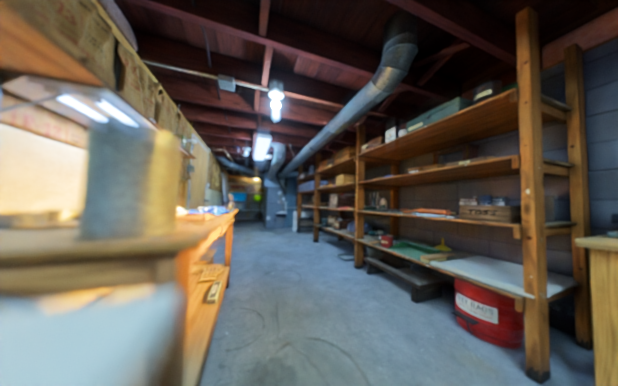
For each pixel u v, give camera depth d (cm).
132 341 9.0
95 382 6.9
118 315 10.9
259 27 88.1
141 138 33.3
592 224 90.2
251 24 90.9
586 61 93.9
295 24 99.3
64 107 59.2
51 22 58.8
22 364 7.6
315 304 118.6
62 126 63.4
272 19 94.8
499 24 97.0
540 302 70.0
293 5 92.1
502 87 90.3
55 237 32.0
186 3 81.2
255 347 82.9
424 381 68.4
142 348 9.2
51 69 45.3
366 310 113.0
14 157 51.2
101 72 51.1
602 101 89.1
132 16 99.3
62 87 49.4
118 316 10.8
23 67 44.8
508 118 101.6
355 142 255.9
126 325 10.1
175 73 143.5
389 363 75.9
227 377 68.6
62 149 64.1
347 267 187.6
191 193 213.0
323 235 366.7
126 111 64.6
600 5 89.6
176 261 32.0
